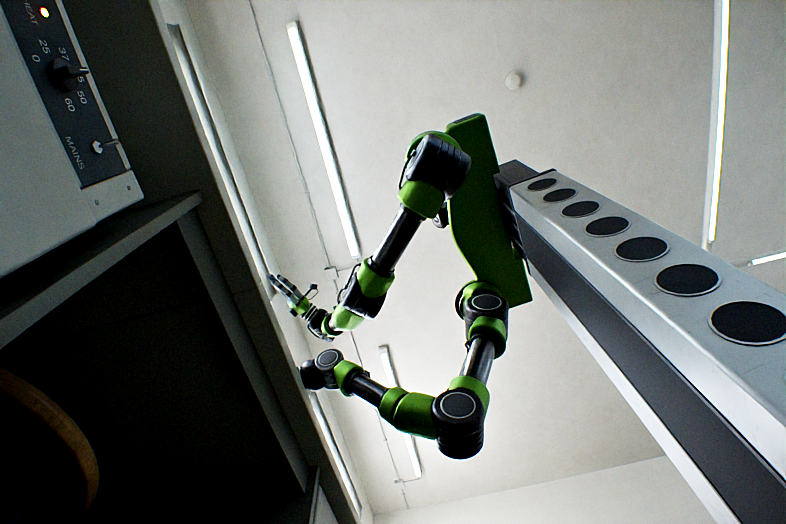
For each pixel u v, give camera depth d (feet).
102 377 2.586
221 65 8.117
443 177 2.908
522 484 13.497
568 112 8.682
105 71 1.853
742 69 8.340
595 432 12.611
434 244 9.860
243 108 8.476
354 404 11.830
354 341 10.878
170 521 2.759
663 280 1.525
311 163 8.994
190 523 2.713
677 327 1.310
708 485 1.404
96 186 1.416
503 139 8.890
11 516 1.476
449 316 10.696
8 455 1.516
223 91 8.324
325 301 10.416
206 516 2.740
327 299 10.394
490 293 3.684
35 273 1.303
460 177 2.913
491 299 3.564
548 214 2.407
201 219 2.170
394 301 10.469
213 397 2.669
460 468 13.067
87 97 1.443
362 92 8.424
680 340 1.306
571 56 8.221
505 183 3.320
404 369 11.358
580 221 2.185
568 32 8.032
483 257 3.735
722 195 9.522
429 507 13.695
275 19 7.811
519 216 3.034
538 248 2.811
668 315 1.365
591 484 13.007
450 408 2.495
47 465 1.566
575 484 13.152
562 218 2.295
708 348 1.185
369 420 12.100
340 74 8.269
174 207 1.822
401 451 12.668
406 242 3.188
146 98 1.912
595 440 12.759
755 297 1.276
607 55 8.219
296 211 9.432
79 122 1.382
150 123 1.960
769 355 1.080
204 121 7.176
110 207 1.470
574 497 12.769
